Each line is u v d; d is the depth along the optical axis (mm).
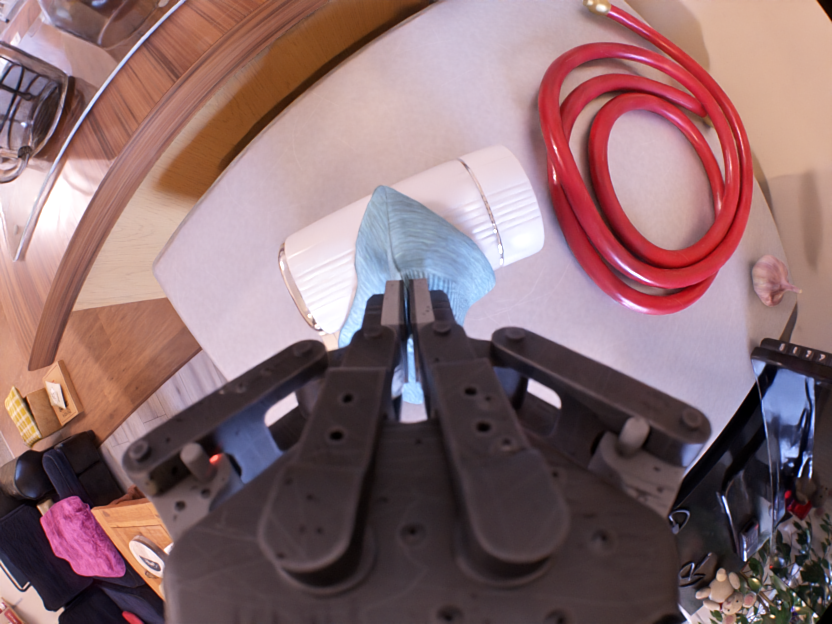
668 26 207
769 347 211
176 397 1127
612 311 231
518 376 79
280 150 219
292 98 324
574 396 64
